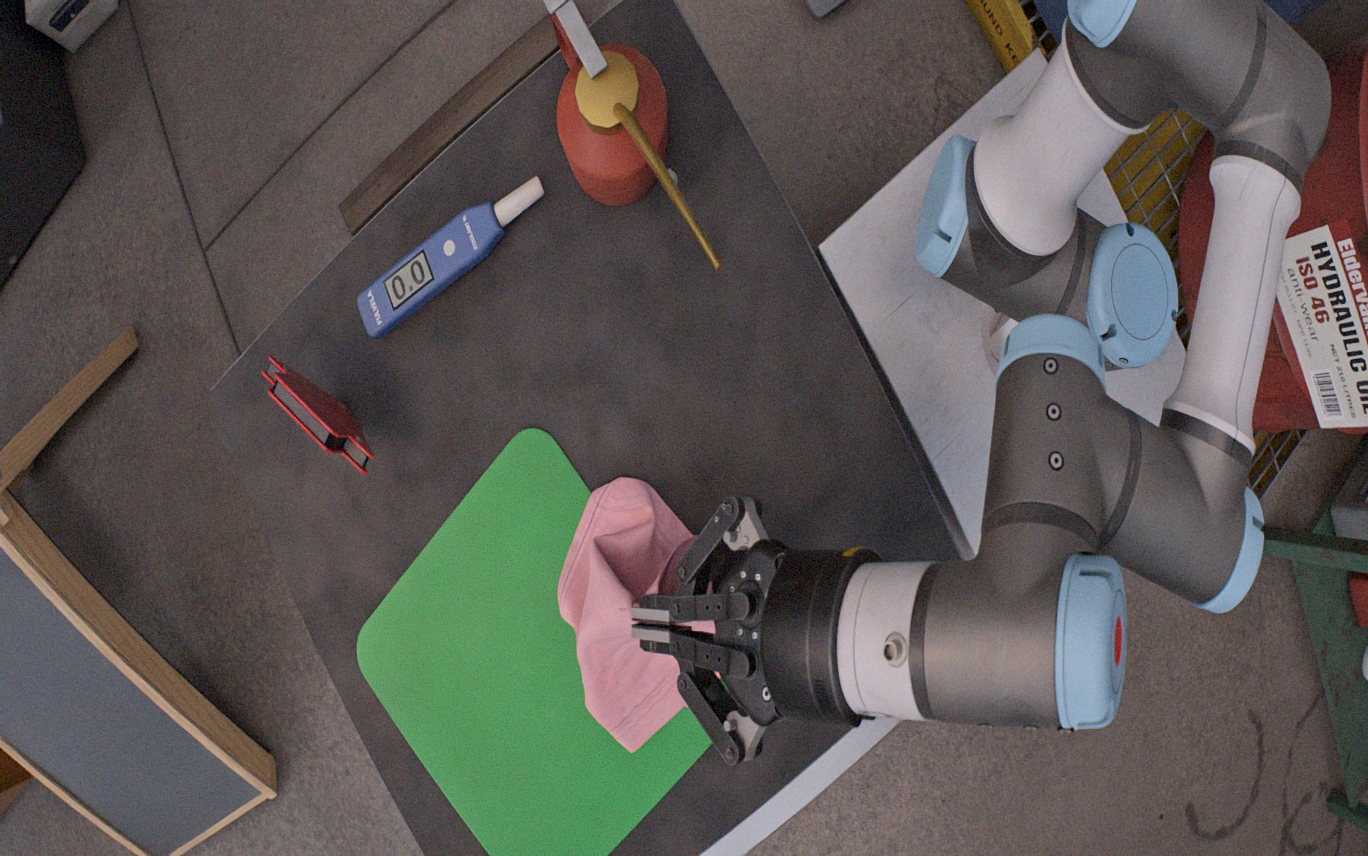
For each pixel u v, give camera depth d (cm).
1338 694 142.1
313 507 64.1
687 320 64.6
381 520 64.1
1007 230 52.1
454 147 64.9
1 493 98.4
